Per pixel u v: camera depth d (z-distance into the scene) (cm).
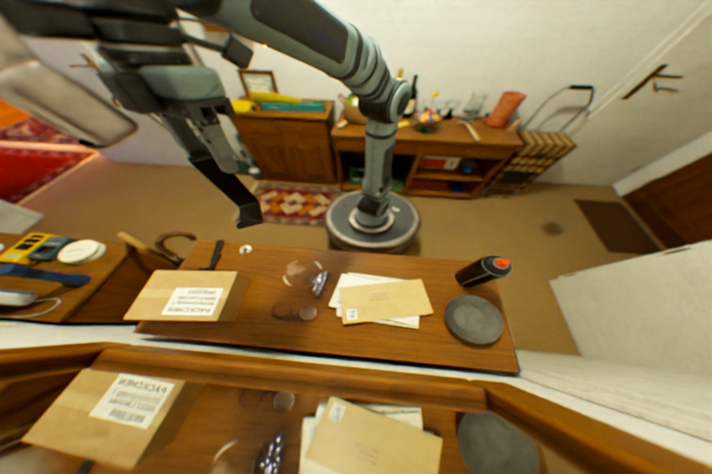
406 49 122.1
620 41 110.9
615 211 188.0
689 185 156.6
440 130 141.4
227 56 22.3
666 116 142.2
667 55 112.9
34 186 201.1
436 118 128.1
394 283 56.7
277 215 181.7
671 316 87.6
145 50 17.2
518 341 124.6
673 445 20.4
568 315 130.8
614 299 108.1
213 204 189.5
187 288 49.3
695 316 81.3
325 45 29.9
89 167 219.9
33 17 13.7
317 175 192.0
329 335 50.2
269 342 49.2
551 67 124.1
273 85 144.7
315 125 143.4
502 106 132.7
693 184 154.7
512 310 135.4
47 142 246.7
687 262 85.1
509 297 140.5
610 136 159.2
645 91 129.5
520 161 157.1
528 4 101.5
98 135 17.0
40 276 57.6
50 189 199.4
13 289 65.7
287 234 170.1
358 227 117.7
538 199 197.0
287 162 180.1
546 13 103.8
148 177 211.0
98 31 15.7
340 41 31.5
